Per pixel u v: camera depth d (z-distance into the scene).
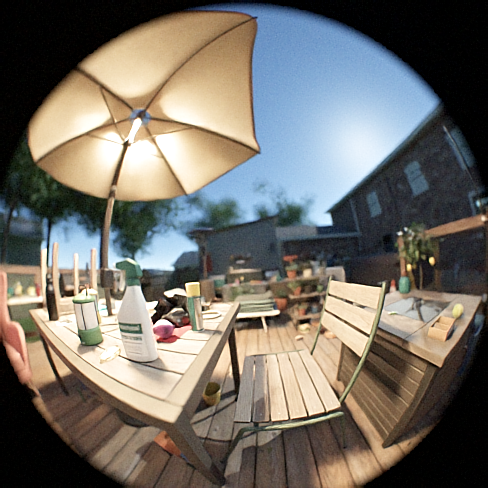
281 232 10.464
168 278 4.219
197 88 0.520
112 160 0.969
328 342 1.404
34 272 0.730
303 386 0.445
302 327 1.876
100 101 0.322
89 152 0.672
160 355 0.317
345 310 0.513
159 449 0.271
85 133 0.496
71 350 0.199
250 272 5.244
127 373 0.208
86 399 0.363
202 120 0.839
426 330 0.238
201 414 0.625
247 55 0.277
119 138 0.805
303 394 0.399
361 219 8.463
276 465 0.232
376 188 6.190
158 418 0.119
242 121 0.782
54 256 0.410
